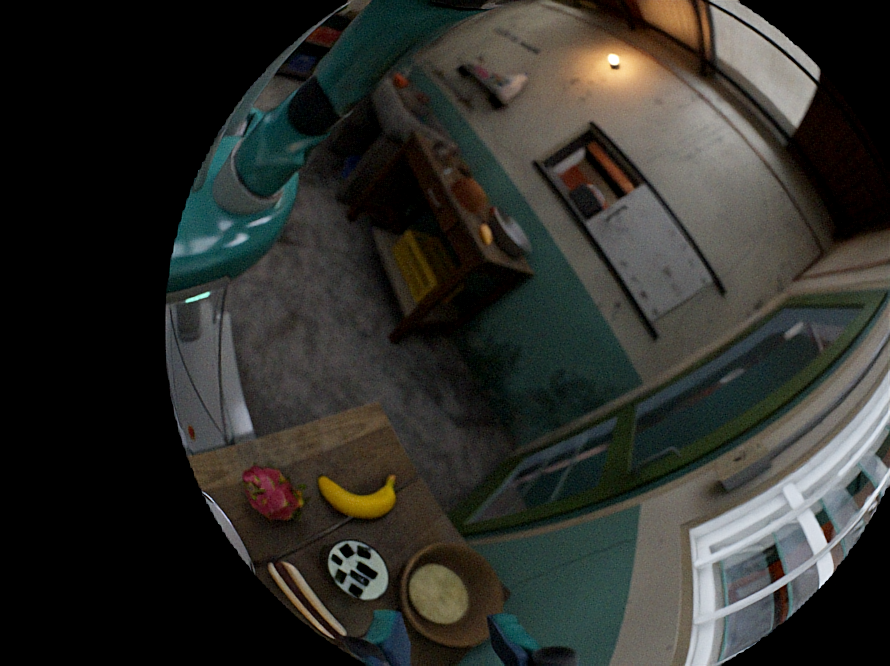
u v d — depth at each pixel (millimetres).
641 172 1581
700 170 1472
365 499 325
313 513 256
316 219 1412
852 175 641
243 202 188
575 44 1629
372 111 1694
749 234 1406
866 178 499
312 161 1524
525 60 1790
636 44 1459
